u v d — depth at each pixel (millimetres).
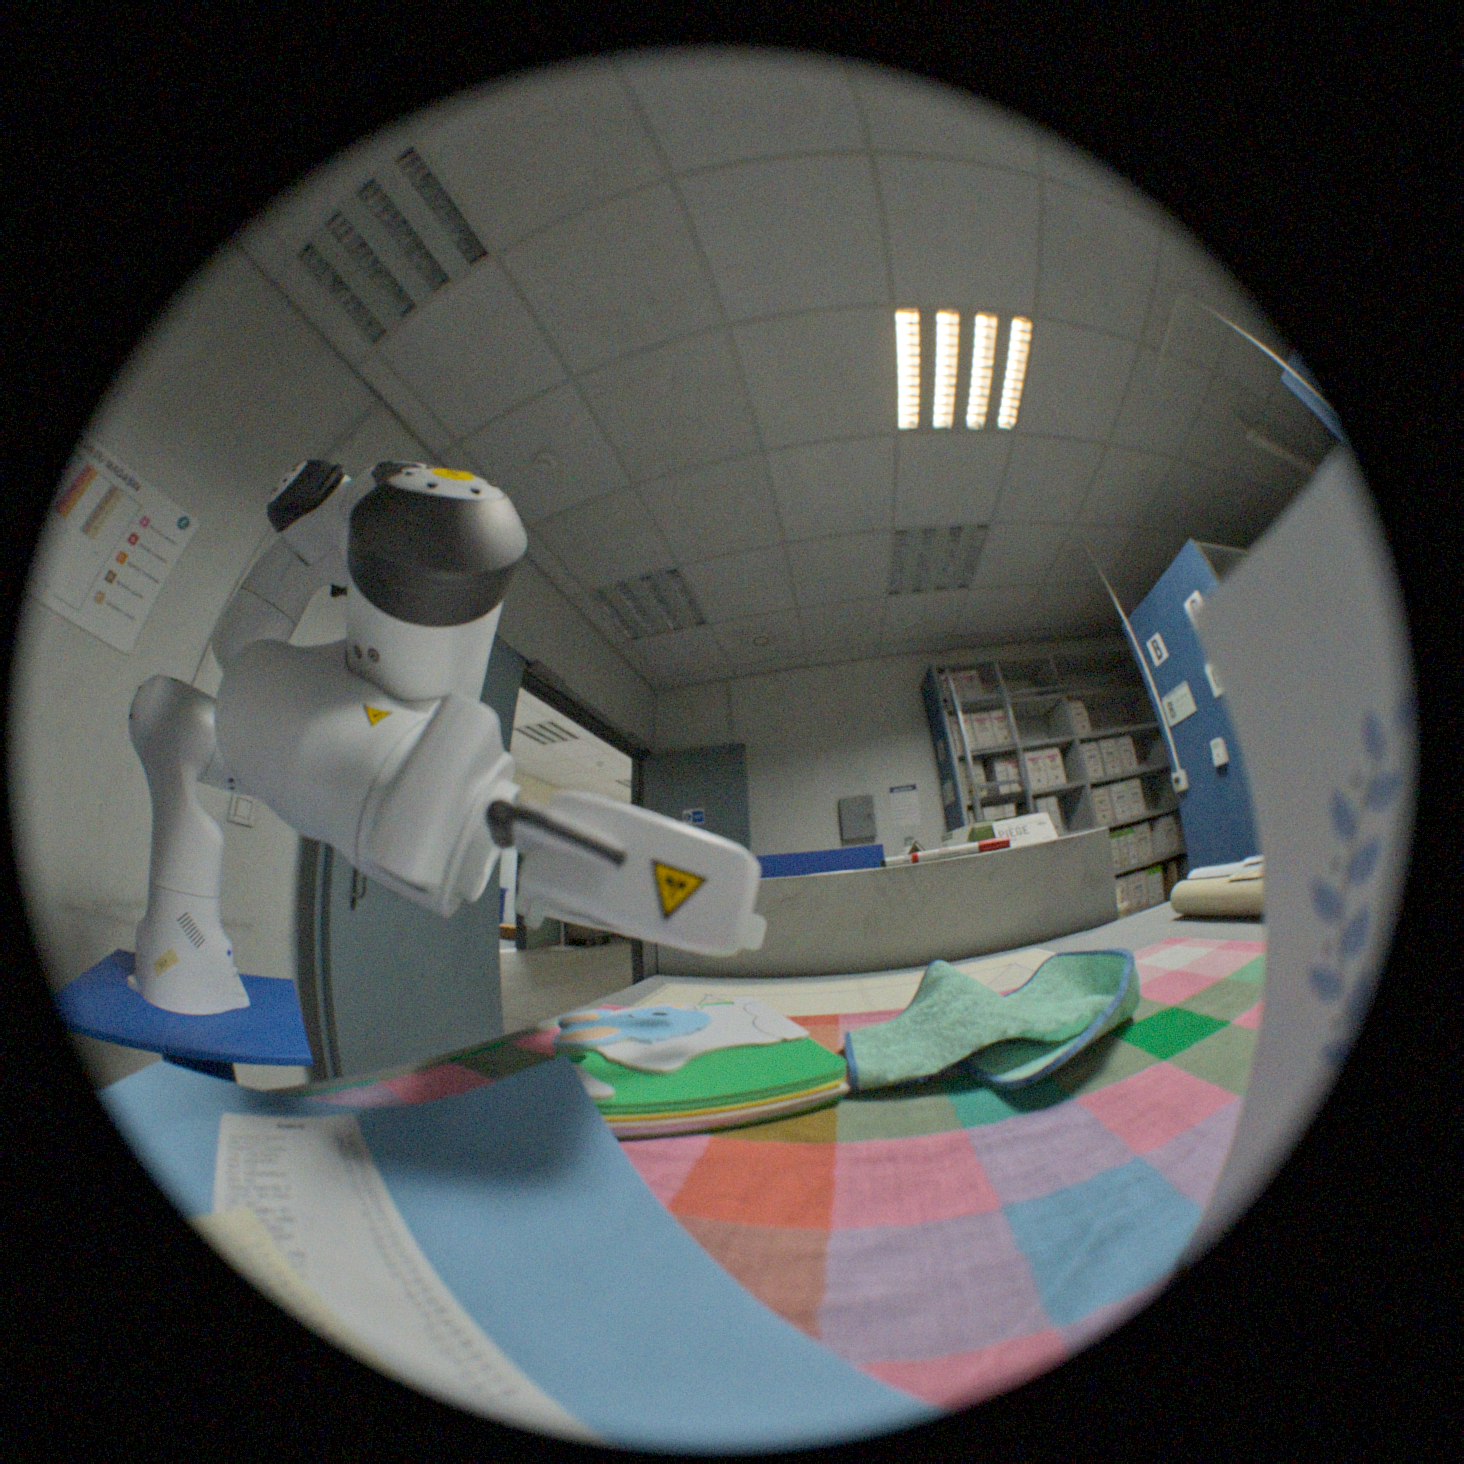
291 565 303
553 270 648
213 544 457
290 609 326
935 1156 83
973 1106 107
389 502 125
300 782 117
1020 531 1722
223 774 267
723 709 3387
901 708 2963
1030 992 203
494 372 975
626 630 2782
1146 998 124
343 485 281
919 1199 64
